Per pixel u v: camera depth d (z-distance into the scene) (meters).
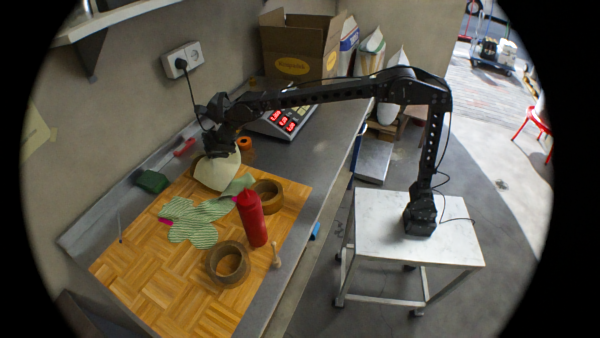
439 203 0.881
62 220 0.604
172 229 0.661
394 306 1.217
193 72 0.915
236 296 0.526
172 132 0.909
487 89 2.919
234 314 0.498
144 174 0.792
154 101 0.797
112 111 0.671
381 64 1.906
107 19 0.383
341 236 1.548
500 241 1.409
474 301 1.174
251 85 1.039
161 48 0.756
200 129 1.024
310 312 1.233
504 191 1.698
